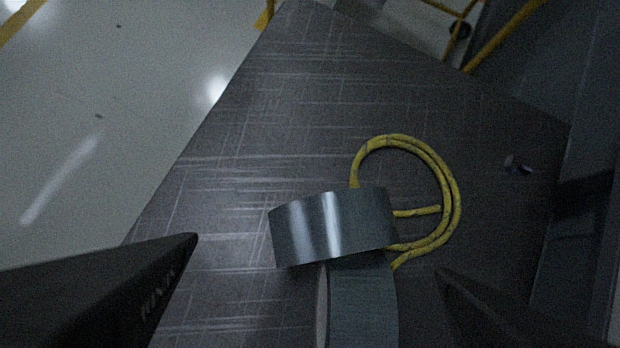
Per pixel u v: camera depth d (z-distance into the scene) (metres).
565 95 0.601
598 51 0.568
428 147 0.375
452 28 1.508
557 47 0.715
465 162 0.383
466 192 0.372
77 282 0.058
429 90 0.406
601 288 0.286
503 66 0.977
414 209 0.360
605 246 0.302
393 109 0.393
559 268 0.429
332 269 0.236
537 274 0.464
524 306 0.079
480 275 0.347
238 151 0.357
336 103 0.386
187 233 0.099
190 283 0.314
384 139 0.373
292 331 0.312
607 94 0.496
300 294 0.322
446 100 0.404
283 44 0.402
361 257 0.252
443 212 0.359
